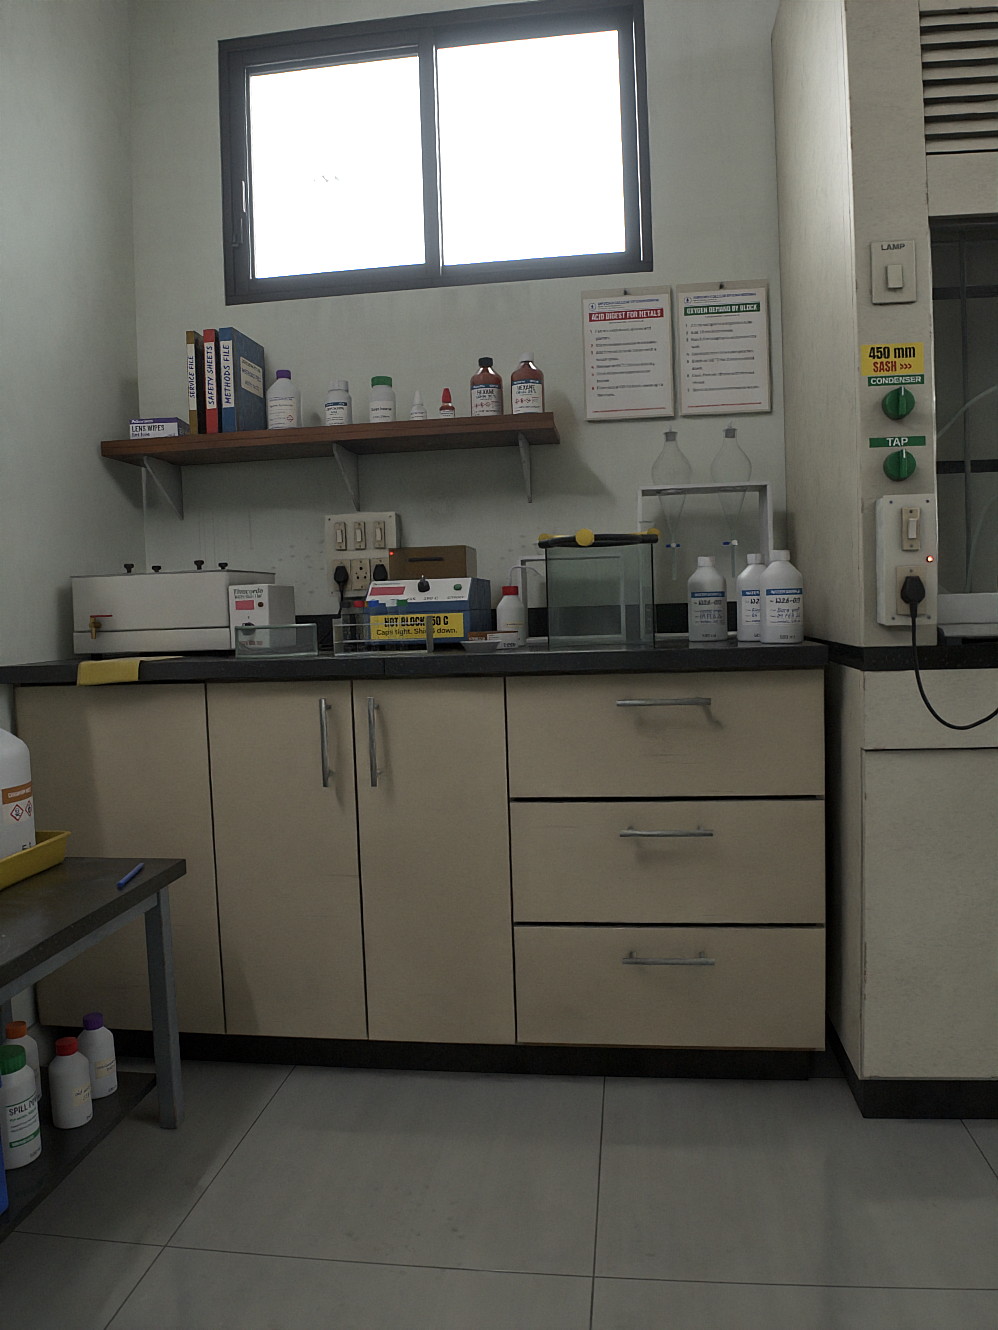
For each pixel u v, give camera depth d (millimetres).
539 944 1825
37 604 2054
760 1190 1504
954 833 1584
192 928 1918
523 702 1800
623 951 1804
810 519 2002
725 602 1989
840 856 1784
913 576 1486
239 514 2493
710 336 2296
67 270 2181
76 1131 1554
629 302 2317
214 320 2471
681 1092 1828
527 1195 1518
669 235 2307
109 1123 1581
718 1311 1240
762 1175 1545
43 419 2086
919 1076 1615
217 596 2049
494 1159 1624
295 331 2444
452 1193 1529
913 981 1607
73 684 2149
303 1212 1487
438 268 2396
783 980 1767
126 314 2450
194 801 1900
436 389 2405
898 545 1500
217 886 1915
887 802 1596
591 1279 1314
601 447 2360
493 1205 1494
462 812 1829
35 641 2044
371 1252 1387
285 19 2398
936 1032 1607
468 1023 1853
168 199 2468
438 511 2424
